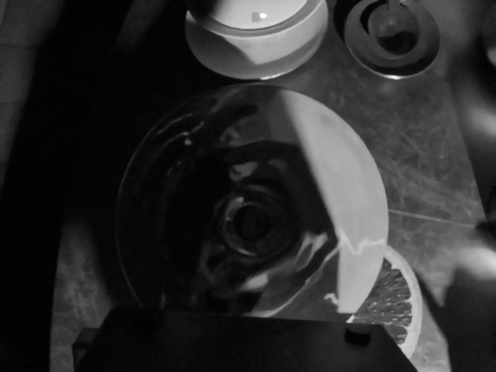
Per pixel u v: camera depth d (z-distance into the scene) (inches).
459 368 14.87
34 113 38.40
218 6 9.50
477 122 14.80
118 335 3.15
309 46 12.43
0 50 35.54
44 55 37.79
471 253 14.87
